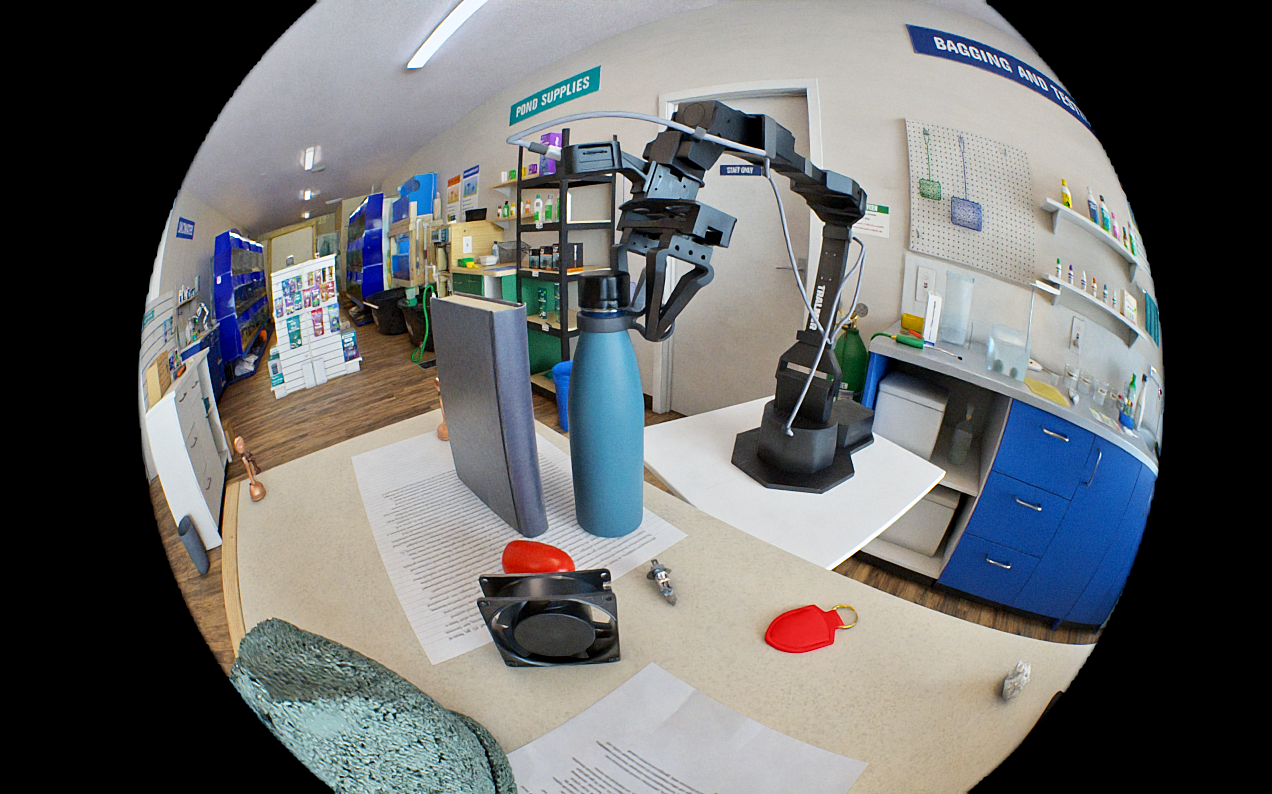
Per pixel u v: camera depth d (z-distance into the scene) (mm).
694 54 1836
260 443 2023
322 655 93
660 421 2728
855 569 1461
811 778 156
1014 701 125
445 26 1403
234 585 204
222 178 1593
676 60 1928
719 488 604
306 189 4713
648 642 303
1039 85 493
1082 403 765
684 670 275
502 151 3363
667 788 166
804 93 1585
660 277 322
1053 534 781
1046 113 593
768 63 1589
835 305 551
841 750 175
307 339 2965
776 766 175
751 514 546
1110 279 663
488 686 241
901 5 868
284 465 468
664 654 291
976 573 1054
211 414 1488
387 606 293
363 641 243
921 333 1323
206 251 2321
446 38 1587
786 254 2020
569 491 505
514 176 3146
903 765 135
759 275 2165
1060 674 95
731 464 665
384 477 492
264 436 2127
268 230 7107
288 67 779
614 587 363
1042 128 682
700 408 2694
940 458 1301
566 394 2458
